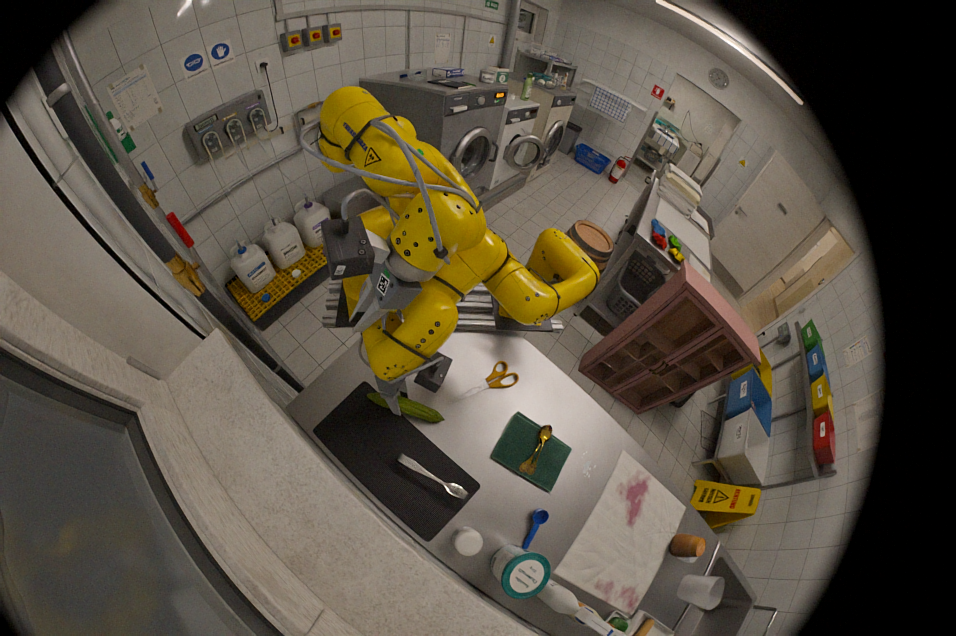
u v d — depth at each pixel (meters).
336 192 1.852
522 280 0.434
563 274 0.530
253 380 0.432
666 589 0.440
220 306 0.471
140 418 0.280
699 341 0.868
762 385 1.086
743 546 0.669
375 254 0.302
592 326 1.839
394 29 1.023
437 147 1.366
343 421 0.679
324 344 1.761
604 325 1.846
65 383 0.160
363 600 0.302
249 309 1.723
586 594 0.484
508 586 0.423
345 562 0.326
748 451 1.018
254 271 1.600
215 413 0.405
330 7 0.670
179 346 0.418
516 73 1.818
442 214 0.259
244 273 1.547
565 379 0.726
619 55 1.354
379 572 0.321
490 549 0.559
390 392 0.574
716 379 0.891
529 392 0.712
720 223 1.781
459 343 0.766
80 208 0.147
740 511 0.774
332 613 0.288
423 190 0.213
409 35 1.108
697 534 0.498
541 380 0.725
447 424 0.681
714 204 1.860
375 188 0.288
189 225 1.265
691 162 3.326
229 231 1.539
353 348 0.758
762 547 0.501
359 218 0.290
